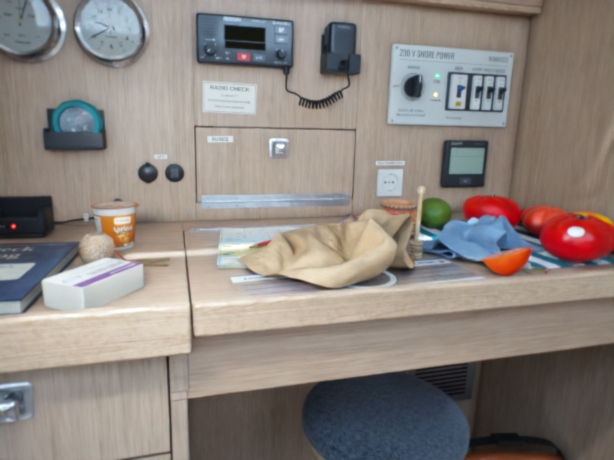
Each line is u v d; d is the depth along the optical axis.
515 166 1.095
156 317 0.442
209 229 0.852
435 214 0.869
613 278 0.589
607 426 0.858
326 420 0.814
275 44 0.877
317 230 0.682
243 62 0.868
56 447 0.471
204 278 0.586
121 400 0.479
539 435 1.023
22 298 0.461
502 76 1.030
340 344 0.534
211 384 0.502
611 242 0.662
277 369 0.519
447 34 0.985
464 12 0.985
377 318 0.509
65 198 0.855
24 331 0.413
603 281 0.586
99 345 0.434
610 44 0.848
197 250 0.714
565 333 0.624
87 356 0.433
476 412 1.240
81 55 0.813
